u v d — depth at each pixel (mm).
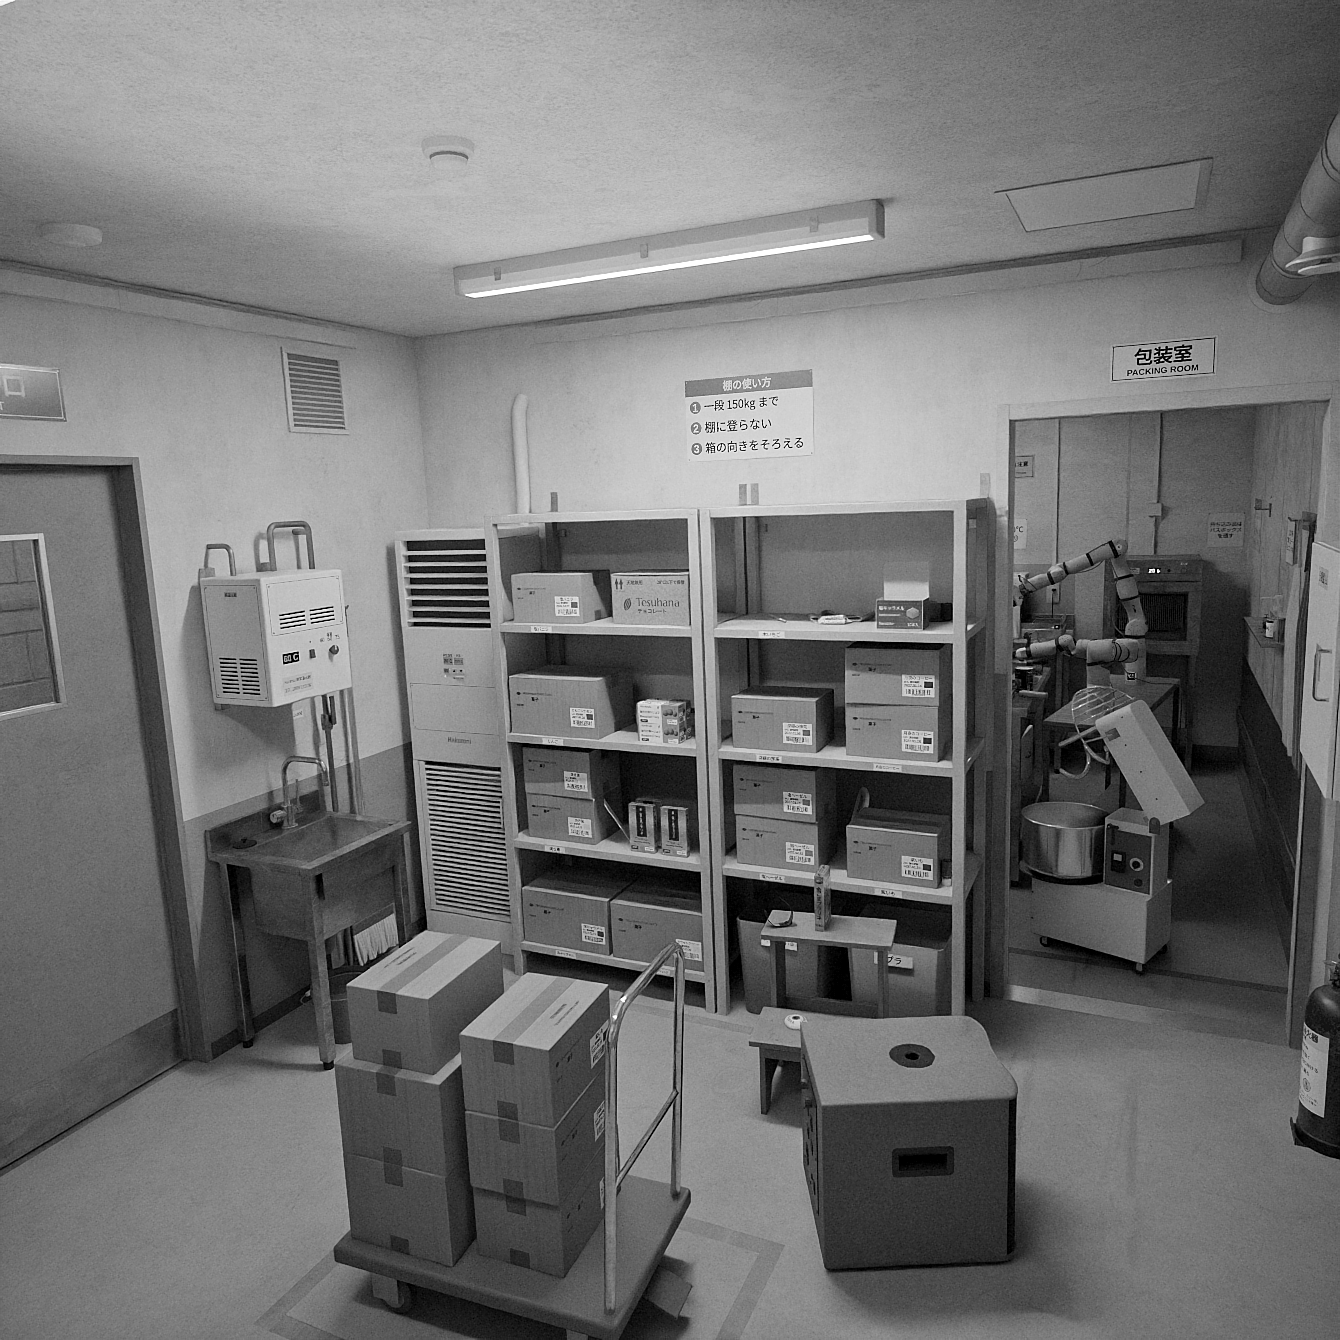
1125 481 6572
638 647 4061
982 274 3267
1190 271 3047
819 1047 2578
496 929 4185
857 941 3042
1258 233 2960
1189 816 5547
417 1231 2262
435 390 4275
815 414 3603
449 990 2255
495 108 1833
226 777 3479
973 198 2530
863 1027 2665
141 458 3148
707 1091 3166
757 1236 2540
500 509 4234
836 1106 2336
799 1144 2891
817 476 3636
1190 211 2737
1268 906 4354
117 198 2261
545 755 3830
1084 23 1586
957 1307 2296
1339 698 2420
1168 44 1675
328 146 1990
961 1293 2335
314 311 3629
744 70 1711
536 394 4071
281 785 3702
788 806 3434
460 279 3040
